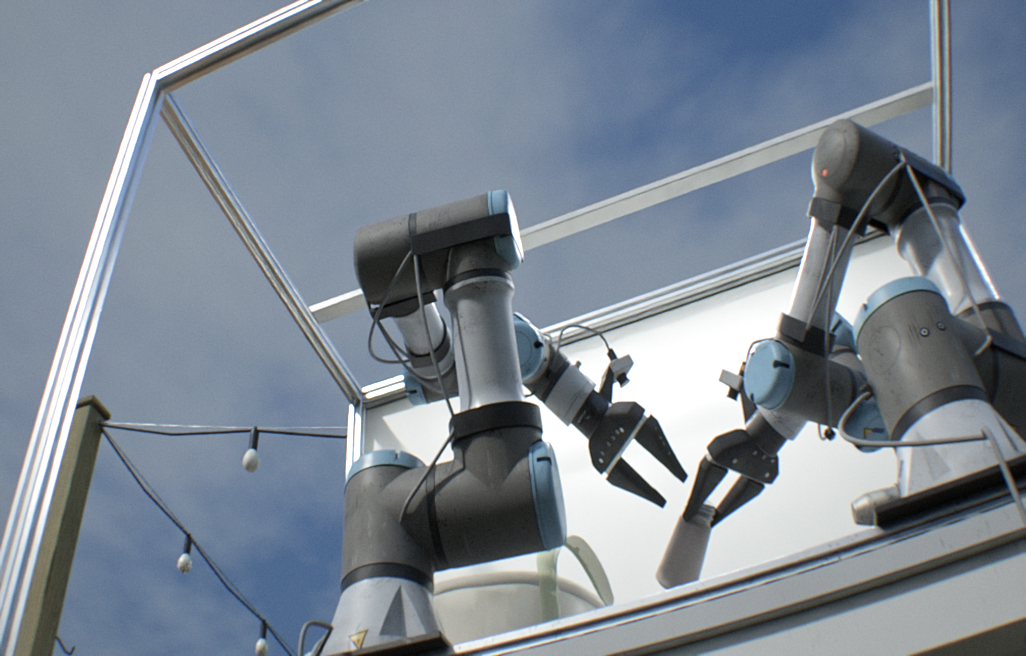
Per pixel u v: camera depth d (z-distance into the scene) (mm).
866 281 1707
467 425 842
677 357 1785
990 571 552
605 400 1164
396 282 936
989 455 613
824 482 1503
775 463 1105
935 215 890
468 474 831
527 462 821
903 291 746
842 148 901
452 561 828
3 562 923
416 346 1046
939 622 548
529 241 1775
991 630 531
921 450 667
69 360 1097
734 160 1666
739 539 1506
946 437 647
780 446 1068
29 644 2048
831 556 613
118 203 1289
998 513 563
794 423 1047
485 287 897
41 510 978
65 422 1059
